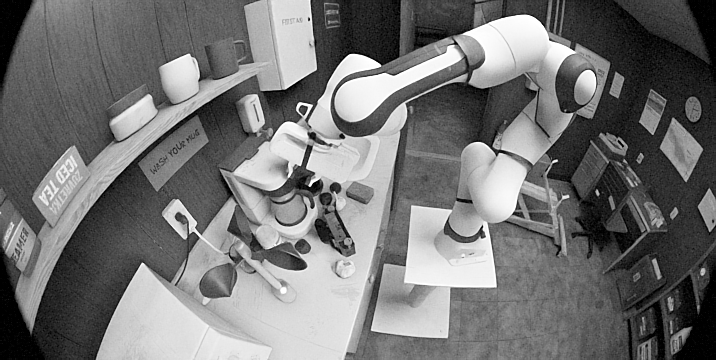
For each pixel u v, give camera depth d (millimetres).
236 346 262
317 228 632
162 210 410
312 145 437
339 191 828
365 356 969
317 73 1238
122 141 230
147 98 260
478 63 243
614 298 692
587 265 1088
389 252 1557
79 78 119
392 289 1313
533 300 1054
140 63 273
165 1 263
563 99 243
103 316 146
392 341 1038
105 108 211
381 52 1792
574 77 199
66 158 96
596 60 991
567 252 1268
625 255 710
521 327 927
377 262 1198
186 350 186
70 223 82
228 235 672
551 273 1173
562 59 216
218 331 243
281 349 396
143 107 249
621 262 773
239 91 660
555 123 309
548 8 951
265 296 514
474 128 2992
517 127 381
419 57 258
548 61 246
